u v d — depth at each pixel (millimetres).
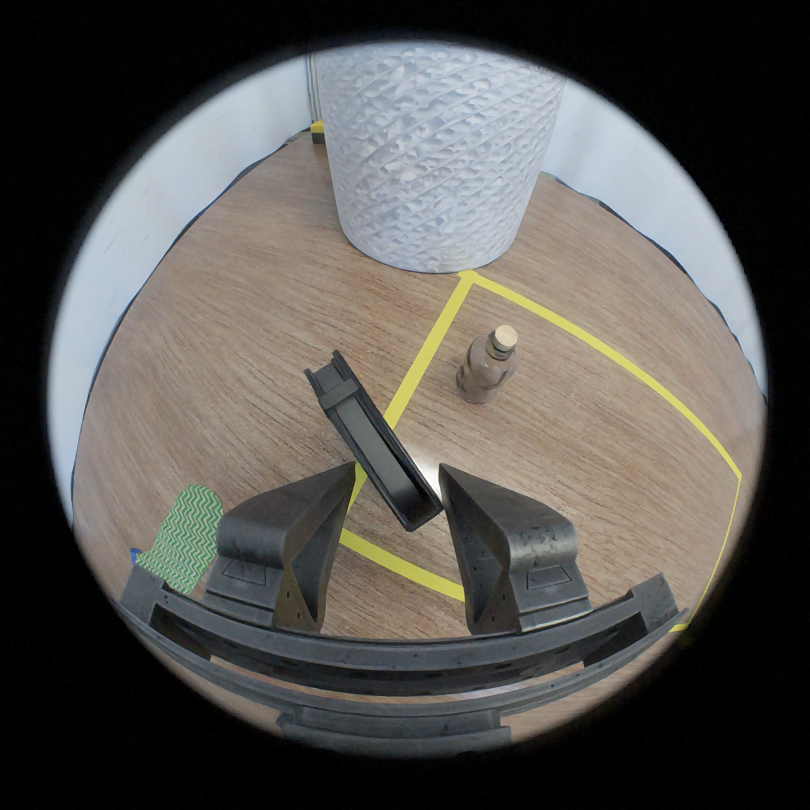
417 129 160
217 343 306
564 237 361
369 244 314
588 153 311
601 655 51
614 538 254
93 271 204
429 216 250
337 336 309
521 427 286
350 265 335
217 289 328
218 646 54
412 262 317
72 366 228
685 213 263
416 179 210
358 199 256
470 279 331
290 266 335
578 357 308
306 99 374
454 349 307
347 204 276
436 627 233
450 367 302
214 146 294
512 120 143
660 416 291
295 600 69
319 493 96
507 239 313
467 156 182
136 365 299
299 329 311
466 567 98
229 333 310
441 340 309
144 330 314
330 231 351
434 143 172
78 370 249
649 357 313
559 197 392
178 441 275
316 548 103
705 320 344
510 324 317
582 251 356
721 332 343
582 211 386
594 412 292
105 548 219
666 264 372
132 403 284
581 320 322
